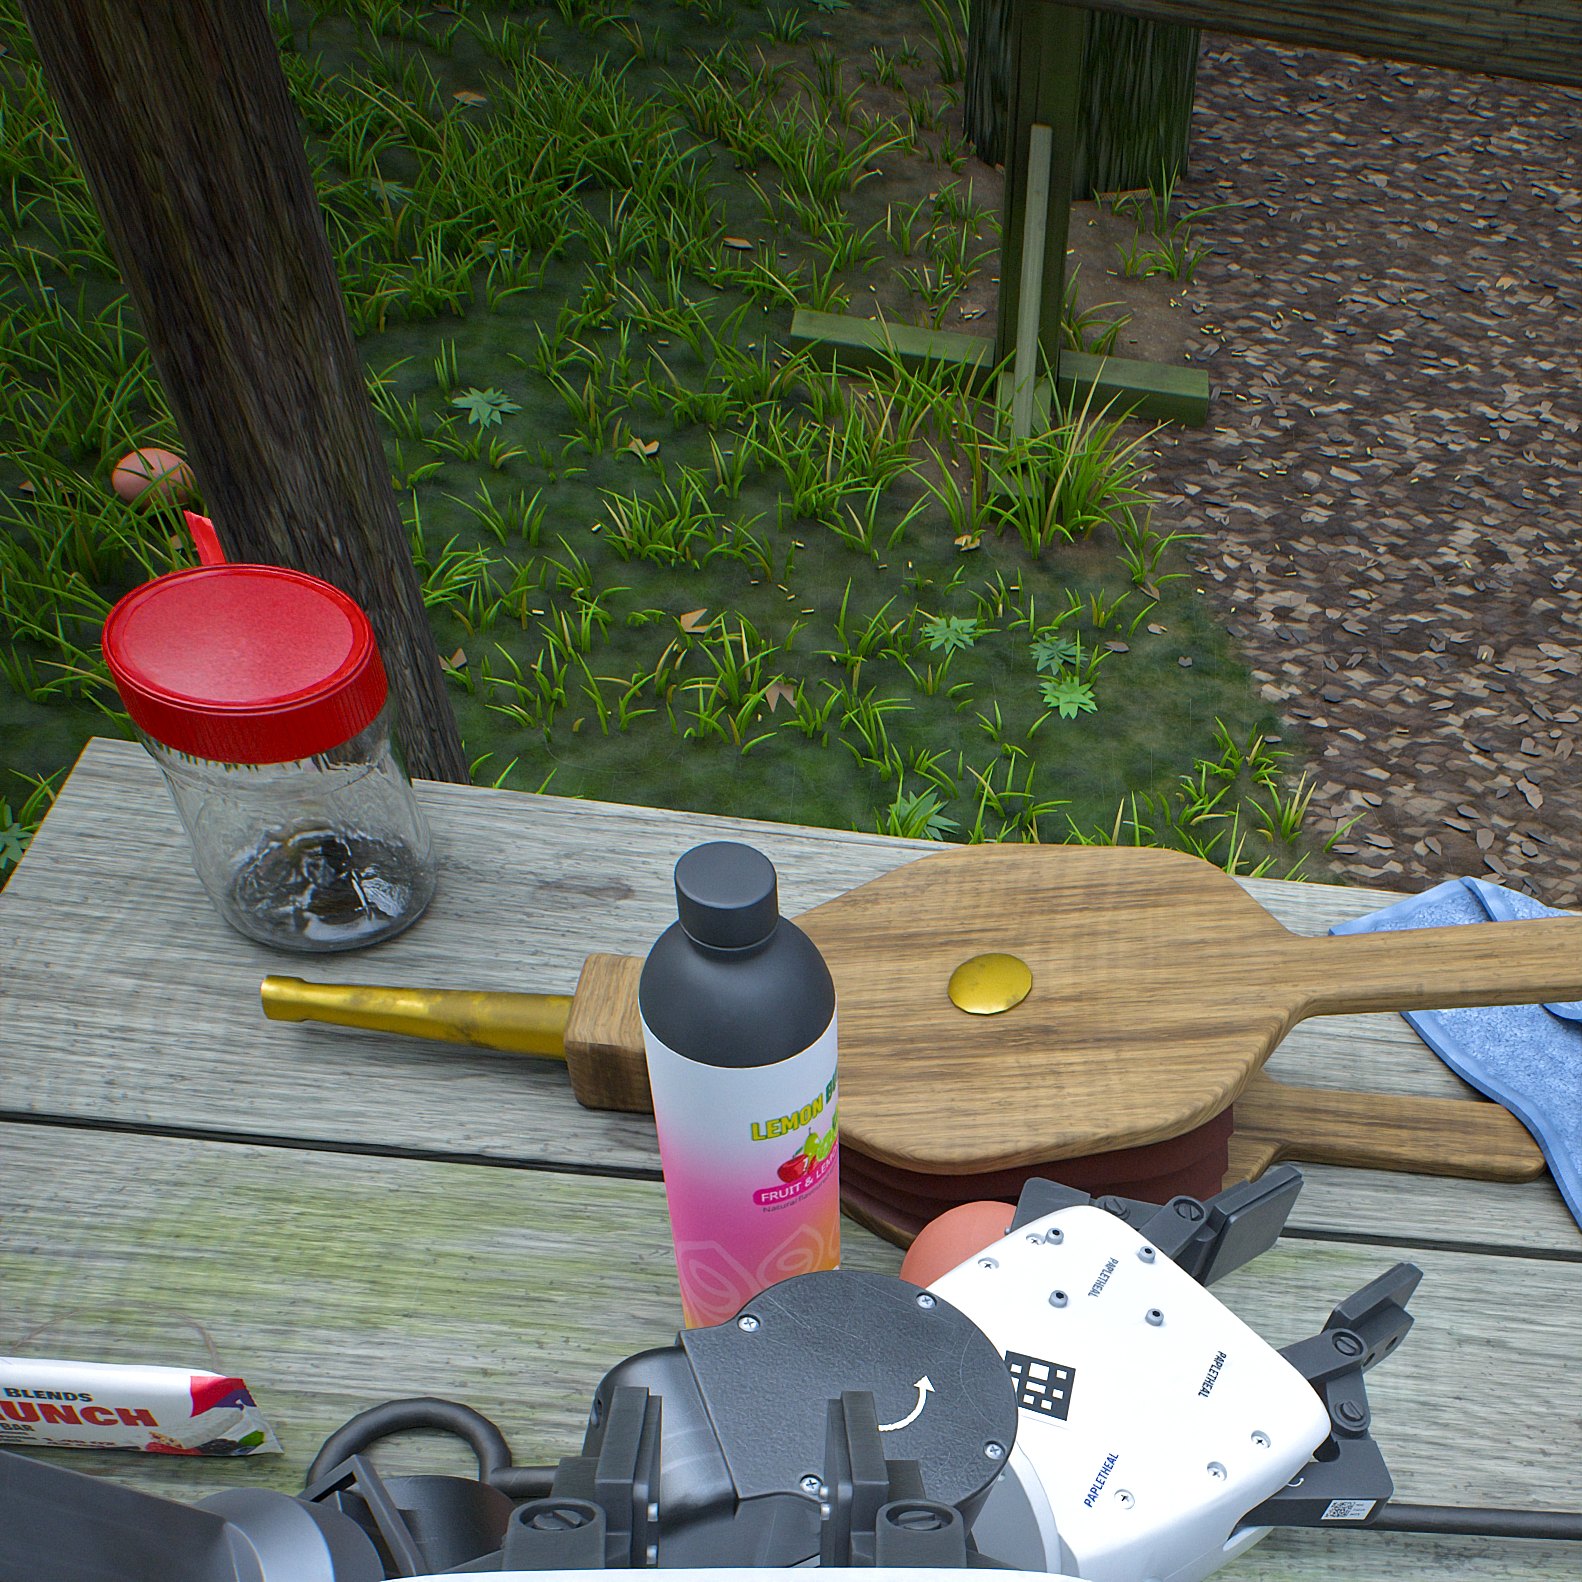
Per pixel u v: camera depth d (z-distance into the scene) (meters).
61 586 1.684
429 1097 0.643
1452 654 2.032
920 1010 0.622
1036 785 1.795
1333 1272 0.652
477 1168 0.627
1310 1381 0.457
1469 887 0.775
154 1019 0.647
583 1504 0.229
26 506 1.823
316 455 0.648
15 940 0.660
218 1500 0.299
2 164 2.141
